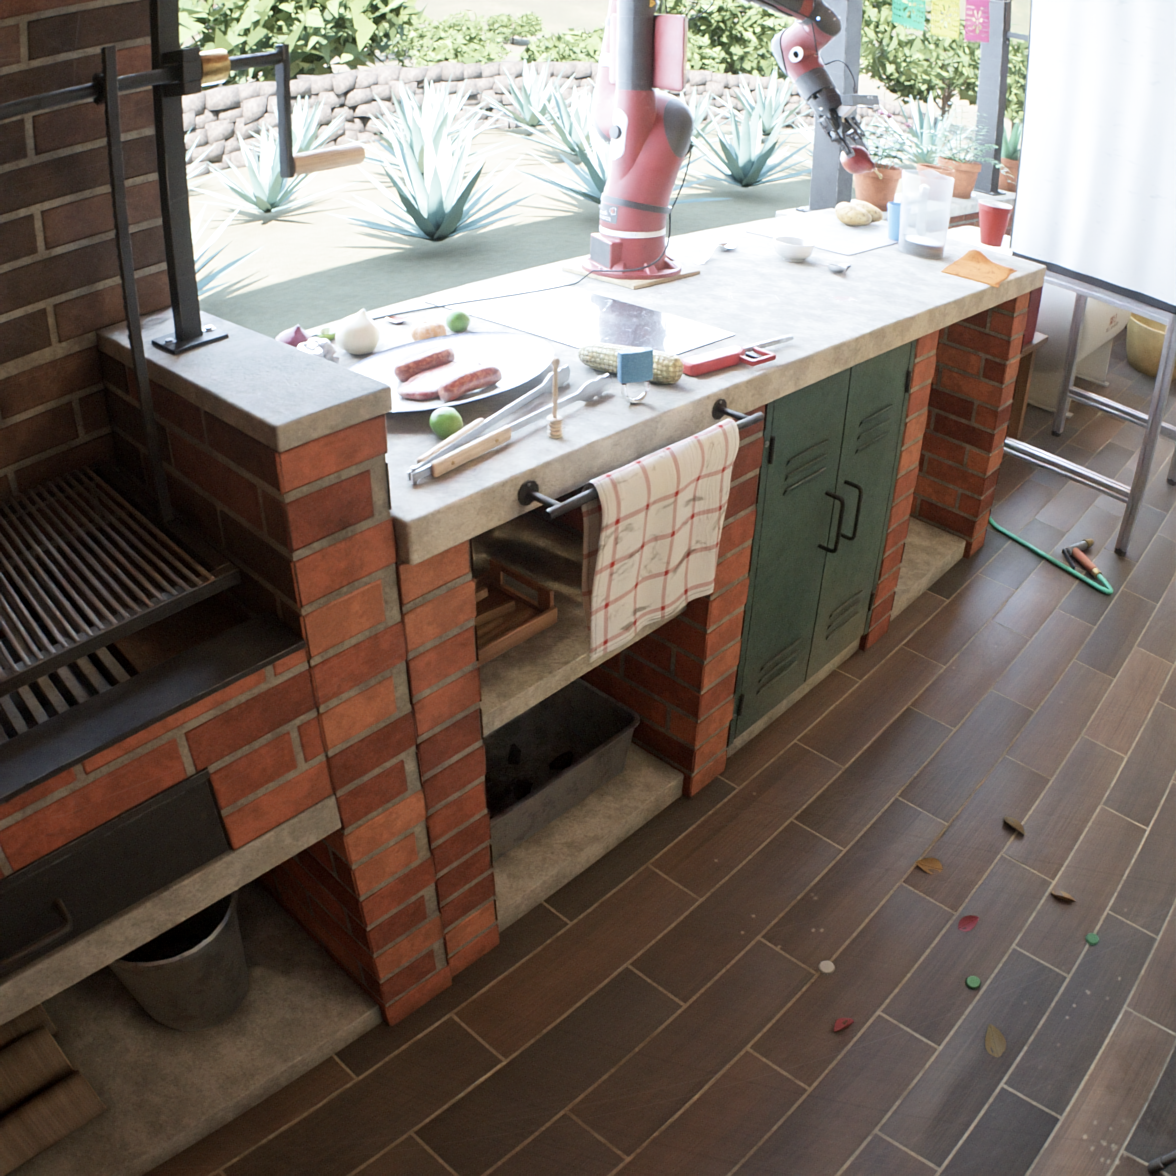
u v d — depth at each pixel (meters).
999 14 3.270
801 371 1.615
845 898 1.772
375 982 1.469
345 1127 1.351
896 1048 1.478
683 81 1.726
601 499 1.226
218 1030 1.434
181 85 0.960
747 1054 1.488
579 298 1.848
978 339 2.518
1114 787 1.989
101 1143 1.213
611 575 1.299
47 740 0.925
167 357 1.142
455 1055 1.485
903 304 1.922
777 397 1.590
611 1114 1.395
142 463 1.306
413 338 1.601
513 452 1.266
